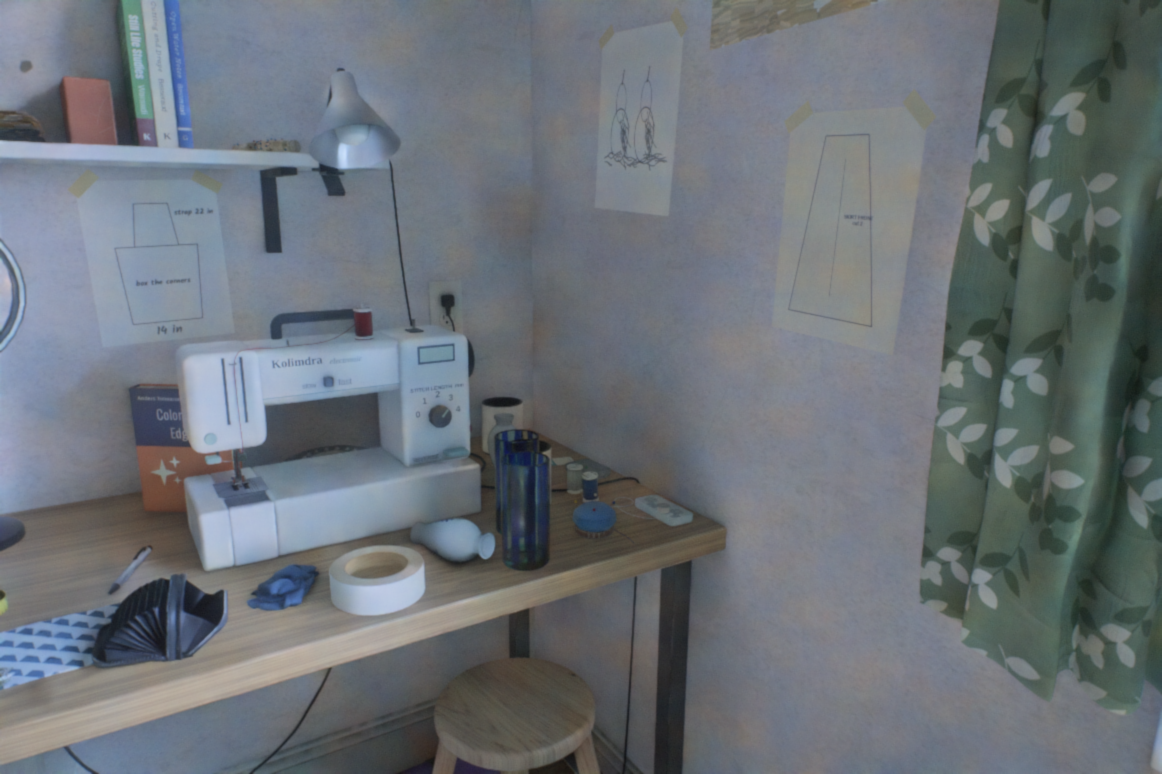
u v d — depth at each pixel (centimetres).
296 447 146.9
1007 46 69.6
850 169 95.3
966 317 77.5
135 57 107.3
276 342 111.3
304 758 159.0
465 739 116.7
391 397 119.9
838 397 101.0
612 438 147.3
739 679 124.3
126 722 78.4
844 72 94.5
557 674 133.1
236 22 127.7
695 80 116.7
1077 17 62.4
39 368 123.0
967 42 81.4
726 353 118.0
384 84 142.1
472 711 123.4
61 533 115.2
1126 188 60.2
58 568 104.3
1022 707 84.8
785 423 109.4
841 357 99.9
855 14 92.2
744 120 109.3
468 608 97.3
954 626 90.7
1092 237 64.2
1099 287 63.2
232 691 83.5
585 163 144.1
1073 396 65.8
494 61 152.3
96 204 122.6
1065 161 65.7
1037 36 67.1
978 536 79.9
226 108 129.5
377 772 168.8
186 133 112.4
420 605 95.5
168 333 131.2
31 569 104.0
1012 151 70.7
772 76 104.0
